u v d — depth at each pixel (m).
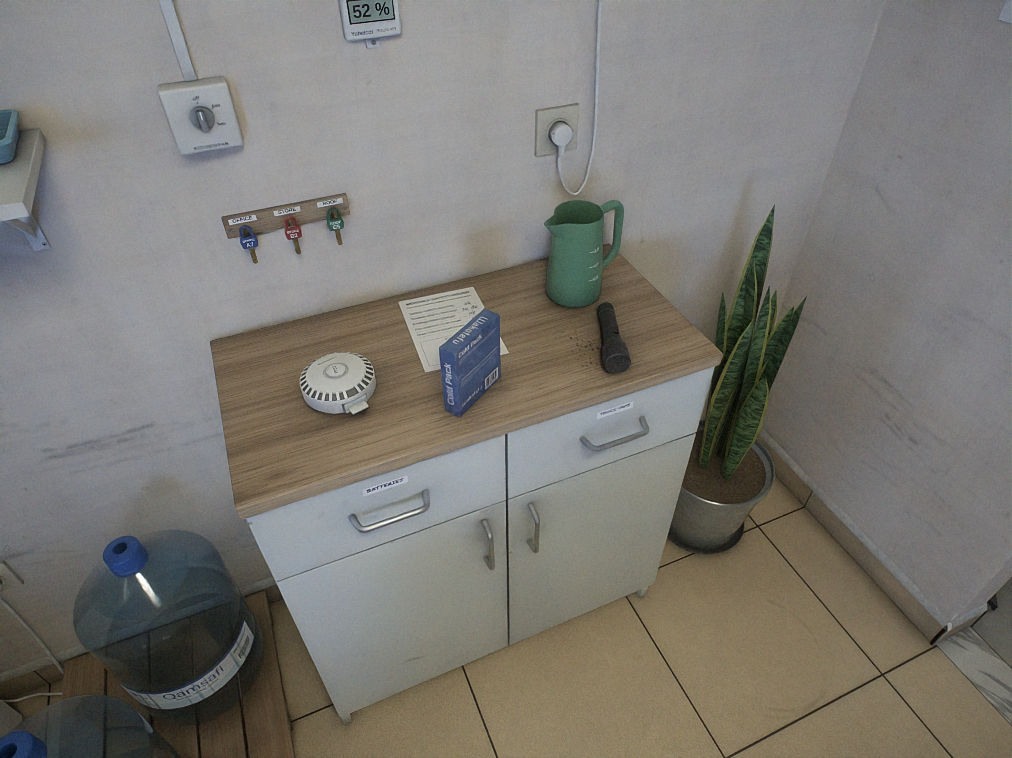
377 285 1.240
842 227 1.543
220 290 1.120
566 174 1.254
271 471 0.940
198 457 1.327
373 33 0.948
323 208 1.089
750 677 1.571
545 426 1.063
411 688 1.555
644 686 1.556
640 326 1.181
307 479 0.929
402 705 1.527
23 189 0.742
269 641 1.543
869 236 1.481
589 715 1.509
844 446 1.730
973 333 1.318
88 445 1.207
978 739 1.469
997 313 1.263
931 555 1.566
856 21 1.302
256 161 1.011
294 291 1.178
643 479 1.297
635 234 1.423
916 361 1.458
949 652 1.614
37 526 1.275
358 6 0.917
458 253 1.269
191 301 1.111
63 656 1.523
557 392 1.057
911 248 1.393
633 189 1.343
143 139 0.930
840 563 1.795
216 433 1.307
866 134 1.417
